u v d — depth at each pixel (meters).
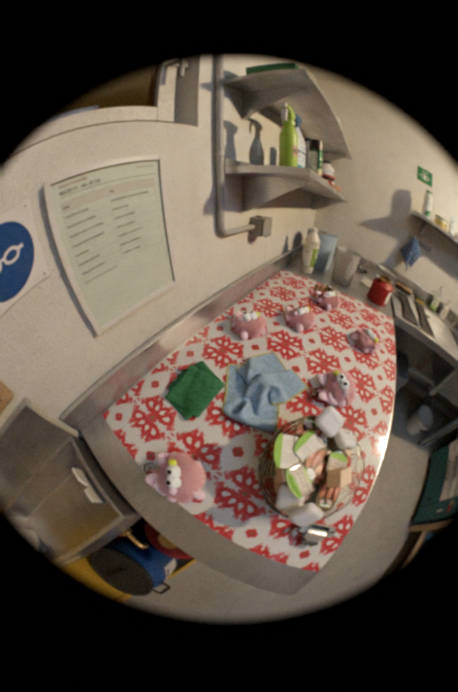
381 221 0.777
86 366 0.323
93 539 0.115
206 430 0.360
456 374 0.459
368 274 0.997
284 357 0.500
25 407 0.174
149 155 0.187
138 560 0.218
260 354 0.508
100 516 0.221
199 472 0.265
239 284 0.644
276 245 0.810
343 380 0.374
